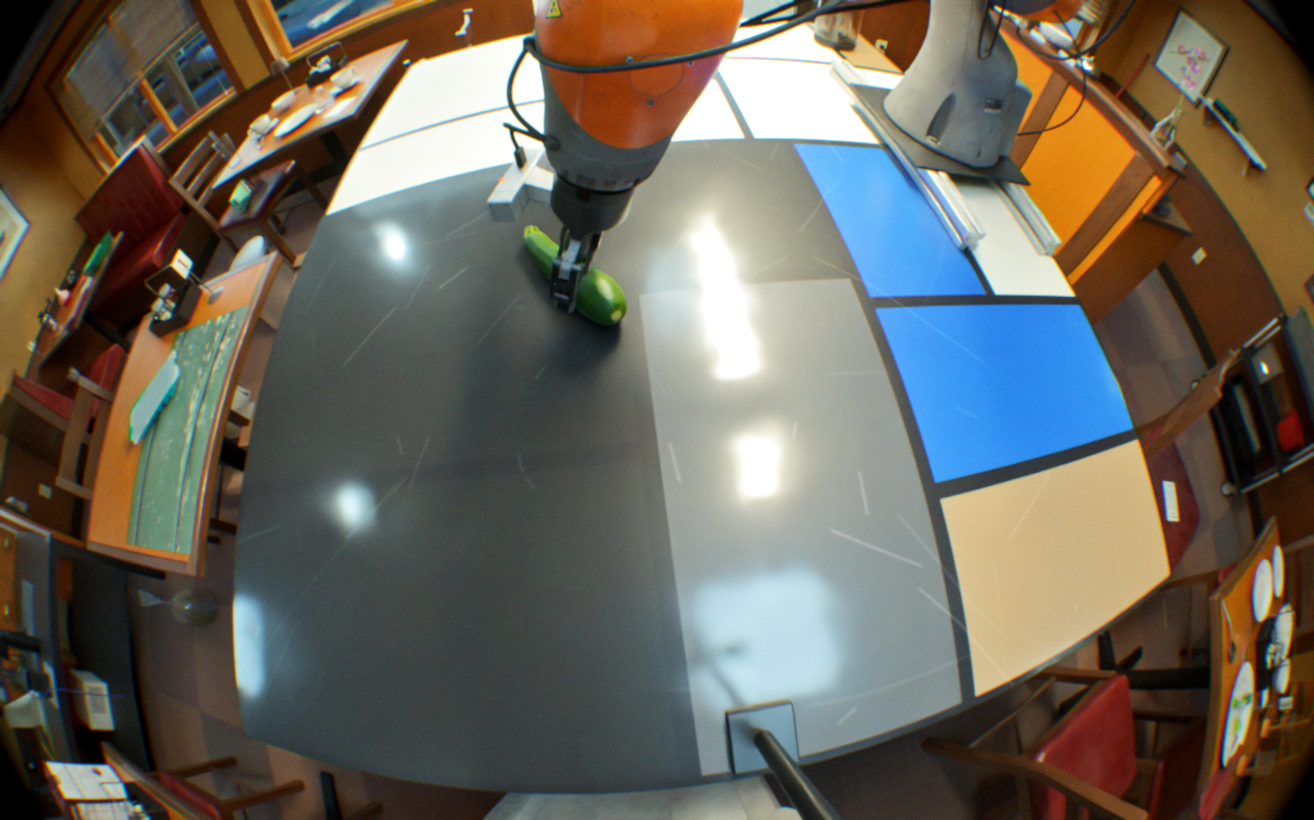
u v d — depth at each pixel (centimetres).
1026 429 43.8
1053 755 55.7
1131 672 79.9
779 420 44.9
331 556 39.4
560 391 46.6
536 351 48.6
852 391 46.1
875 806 89.9
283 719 31.3
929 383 46.3
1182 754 41.2
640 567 39.5
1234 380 114.0
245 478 42.8
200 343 67.8
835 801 92.1
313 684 33.6
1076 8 24.8
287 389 47.8
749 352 48.1
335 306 52.9
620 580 39.1
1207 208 115.4
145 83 81.8
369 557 39.6
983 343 48.5
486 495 42.3
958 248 54.7
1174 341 154.0
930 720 32.2
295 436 45.1
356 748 31.2
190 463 56.2
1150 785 43.8
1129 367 146.1
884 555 39.2
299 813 81.5
